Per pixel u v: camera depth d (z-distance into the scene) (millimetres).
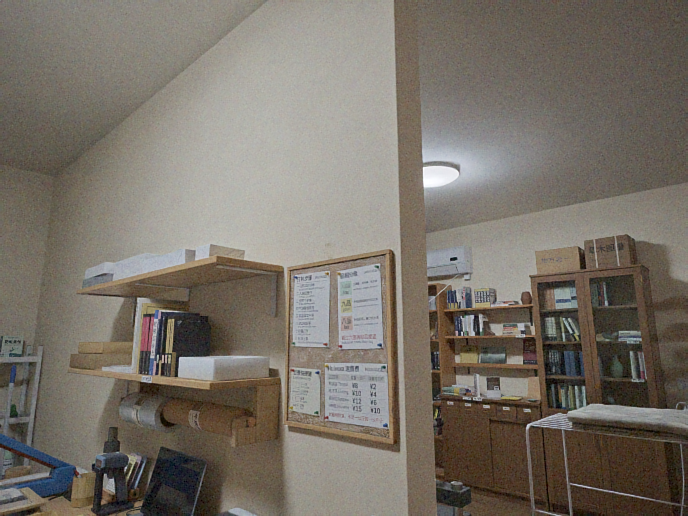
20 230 3239
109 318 2304
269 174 1519
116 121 2595
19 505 1474
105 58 2023
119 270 1749
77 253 2810
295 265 1360
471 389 4471
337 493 1125
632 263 3593
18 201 3254
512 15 1768
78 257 2786
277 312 1387
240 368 1250
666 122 2633
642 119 2597
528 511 3664
